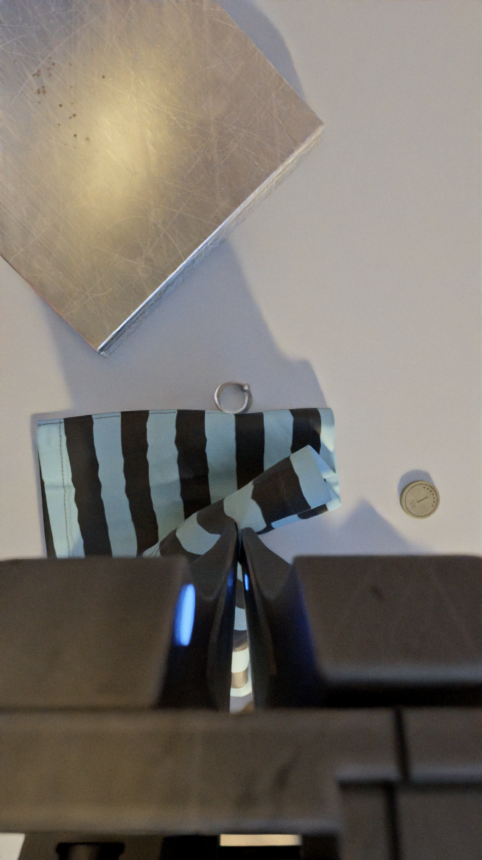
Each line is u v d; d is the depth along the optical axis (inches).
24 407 8.64
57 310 7.93
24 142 7.66
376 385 8.88
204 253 8.19
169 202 7.84
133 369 8.66
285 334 8.73
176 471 8.28
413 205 8.62
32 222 7.77
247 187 7.87
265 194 8.24
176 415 8.43
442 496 9.13
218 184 7.84
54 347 8.57
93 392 8.67
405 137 8.51
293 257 8.61
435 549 9.21
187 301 8.60
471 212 8.68
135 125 7.71
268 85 7.74
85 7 7.52
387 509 9.10
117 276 7.90
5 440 8.67
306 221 8.57
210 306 8.62
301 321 8.72
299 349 8.76
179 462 8.27
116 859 2.01
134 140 7.73
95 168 7.74
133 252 7.88
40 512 8.82
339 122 8.44
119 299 7.94
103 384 8.66
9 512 8.79
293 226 8.56
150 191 7.81
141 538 8.75
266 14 8.23
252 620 3.22
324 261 8.64
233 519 5.54
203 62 7.67
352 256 8.66
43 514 8.74
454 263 8.75
